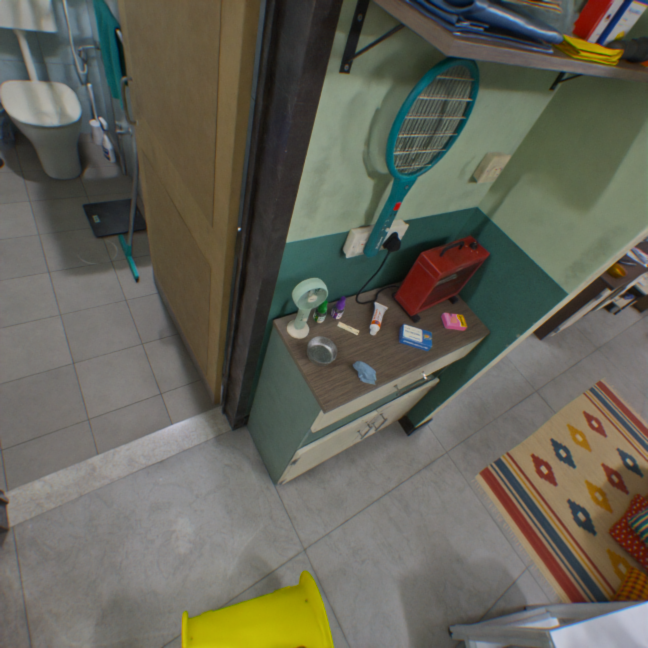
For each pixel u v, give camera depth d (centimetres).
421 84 68.0
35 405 158.8
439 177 104.0
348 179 85.5
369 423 157.0
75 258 208.0
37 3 204.1
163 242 161.6
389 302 132.8
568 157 103.1
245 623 108.4
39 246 206.2
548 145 106.4
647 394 274.9
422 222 118.5
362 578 154.2
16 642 117.5
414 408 188.7
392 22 61.9
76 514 140.7
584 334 297.5
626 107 90.2
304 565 151.3
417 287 121.5
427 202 110.9
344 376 108.9
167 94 103.0
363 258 116.7
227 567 143.9
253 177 81.8
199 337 159.7
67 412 160.6
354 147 78.9
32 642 118.5
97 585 130.6
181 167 111.8
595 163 98.4
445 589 160.4
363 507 171.2
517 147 113.4
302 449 130.8
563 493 204.5
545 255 115.3
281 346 115.4
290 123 65.7
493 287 133.2
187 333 177.8
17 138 251.8
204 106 85.6
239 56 67.5
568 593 173.3
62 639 120.7
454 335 132.0
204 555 144.1
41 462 147.4
